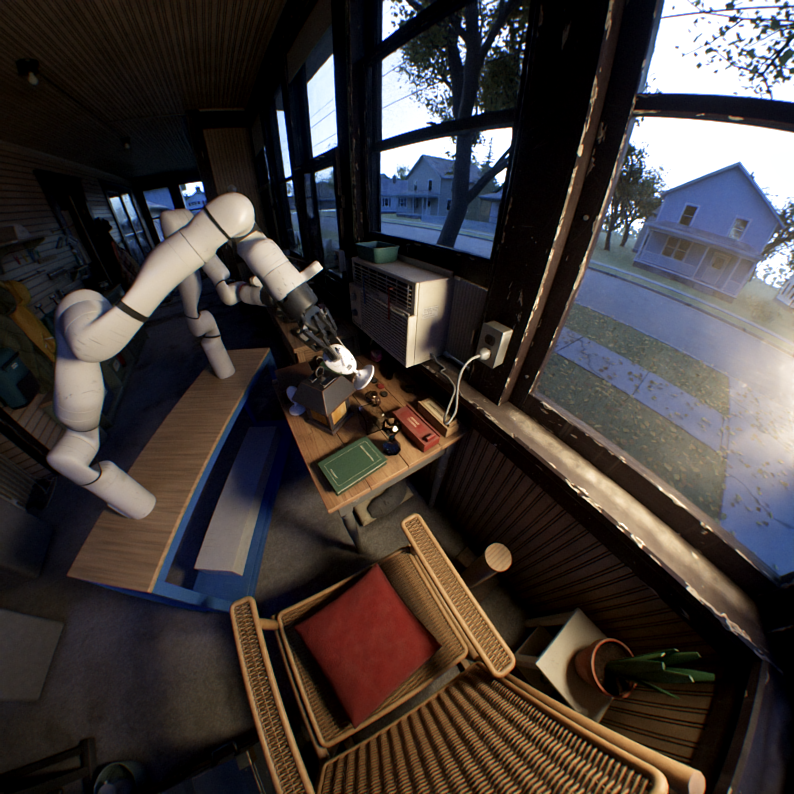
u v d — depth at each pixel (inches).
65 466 15.47
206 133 79.52
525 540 34.38
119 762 15.84
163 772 17.66
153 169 147.09
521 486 31.38
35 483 46.09
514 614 39.05
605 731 8.73
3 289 37.88
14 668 17.16
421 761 12.67
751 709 7.09
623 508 19.67
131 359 97.20
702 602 12.97
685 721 11.17
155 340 117.01
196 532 47.78
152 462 29.12
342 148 36.03
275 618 27.14
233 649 32.86
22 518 34.03
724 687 10.49
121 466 58.07
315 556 46.83
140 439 66.11
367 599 26.70
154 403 78.98
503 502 35.90
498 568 30.18
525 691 15.73
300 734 24.22
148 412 75.33
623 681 17.08
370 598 26.80
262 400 82.02
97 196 105.76
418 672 23.84
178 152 123.08
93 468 18.86
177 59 39.12
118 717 21.15
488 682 18.83
